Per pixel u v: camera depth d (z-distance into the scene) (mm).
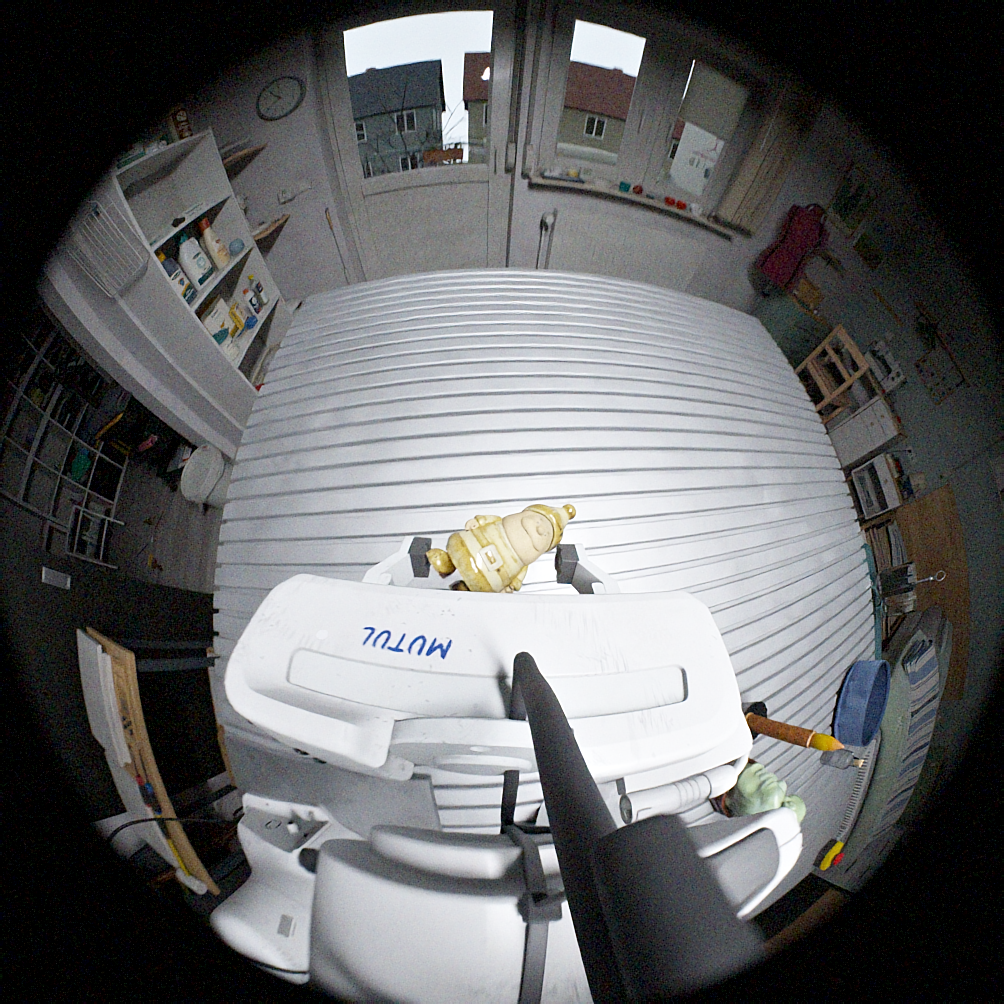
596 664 89
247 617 286
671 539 357
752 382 473
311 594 104
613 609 110
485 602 111
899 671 370
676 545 342
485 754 63
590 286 529
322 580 113
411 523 334
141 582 539
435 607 107
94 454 788
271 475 353
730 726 63
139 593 517
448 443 372
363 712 67
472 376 416
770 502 376
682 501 364
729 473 386
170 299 398
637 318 499
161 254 266
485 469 362
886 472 1038
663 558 336
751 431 422
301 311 476
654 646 94
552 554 344
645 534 345
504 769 67
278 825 141
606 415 402
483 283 508
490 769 68
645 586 323
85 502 759
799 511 374
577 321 475
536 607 111
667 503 361
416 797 214
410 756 71
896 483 946
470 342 439
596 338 469
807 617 310
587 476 367
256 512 324
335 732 54
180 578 1003
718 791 51
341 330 449
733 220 843
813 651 290
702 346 491
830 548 355
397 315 462
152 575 968
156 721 376
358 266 1313
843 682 261
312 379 404
